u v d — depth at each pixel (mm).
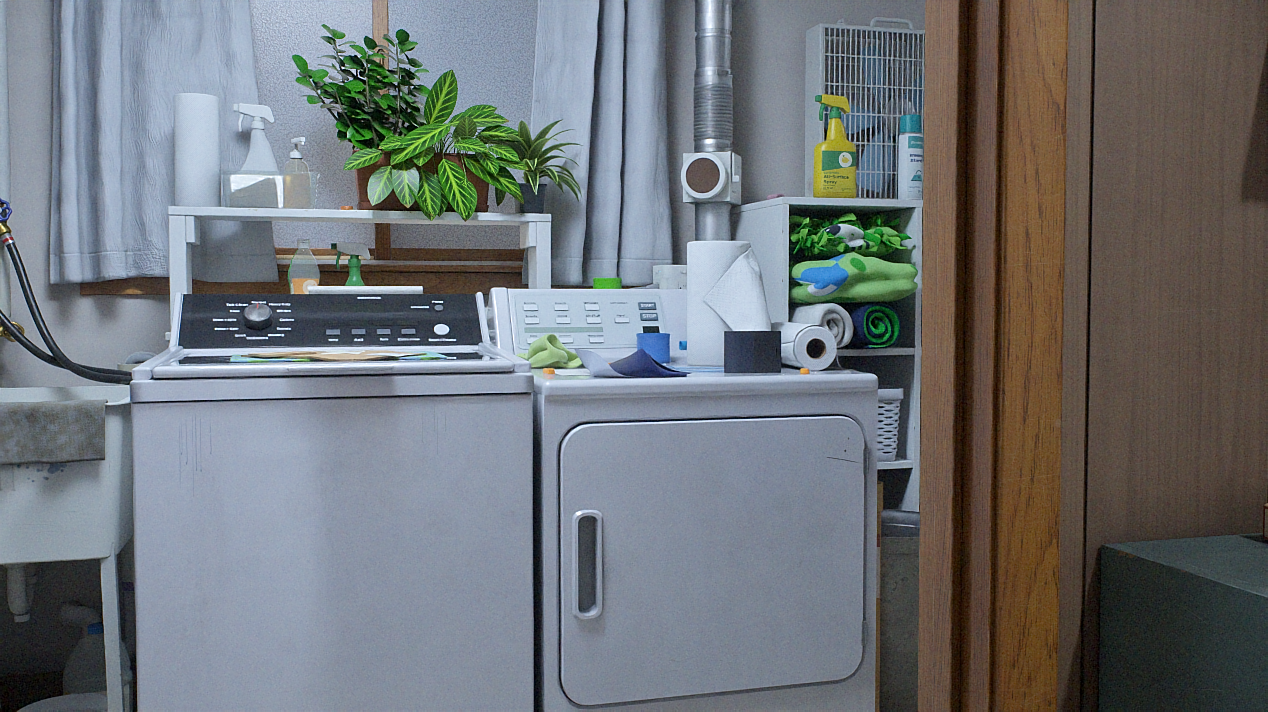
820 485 2250
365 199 2844
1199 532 1048
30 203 2869
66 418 2313
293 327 2520
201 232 2933
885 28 3352
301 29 3111
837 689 2290
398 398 2026
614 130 3135
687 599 2183
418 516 2044
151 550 1923
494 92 3225
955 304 1020
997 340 984
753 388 2205
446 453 2053
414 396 2037
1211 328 1042
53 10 2828
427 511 2048
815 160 3039
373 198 2774
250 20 2945
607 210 3157
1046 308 979
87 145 2858
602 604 2134
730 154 3161
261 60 3086
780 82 3411
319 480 1994
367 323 2571
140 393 1904
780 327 2523
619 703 2168
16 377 2877
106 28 2786
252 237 2959
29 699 2915
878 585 2389
